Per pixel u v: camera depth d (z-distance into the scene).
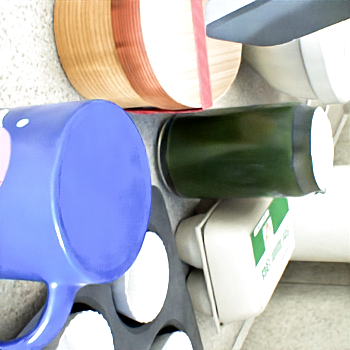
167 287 0.486
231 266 0.534
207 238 0.531
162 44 0.402
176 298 0.499
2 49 0.368
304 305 0.724
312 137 0.475
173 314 0.494
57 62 0.416
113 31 0.387
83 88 0.427
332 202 0.688
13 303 0.369
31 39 0.393
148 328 0.458
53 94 0.411
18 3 0.383
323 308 0.711
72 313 0.400
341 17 0.132
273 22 0.135
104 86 0.420
